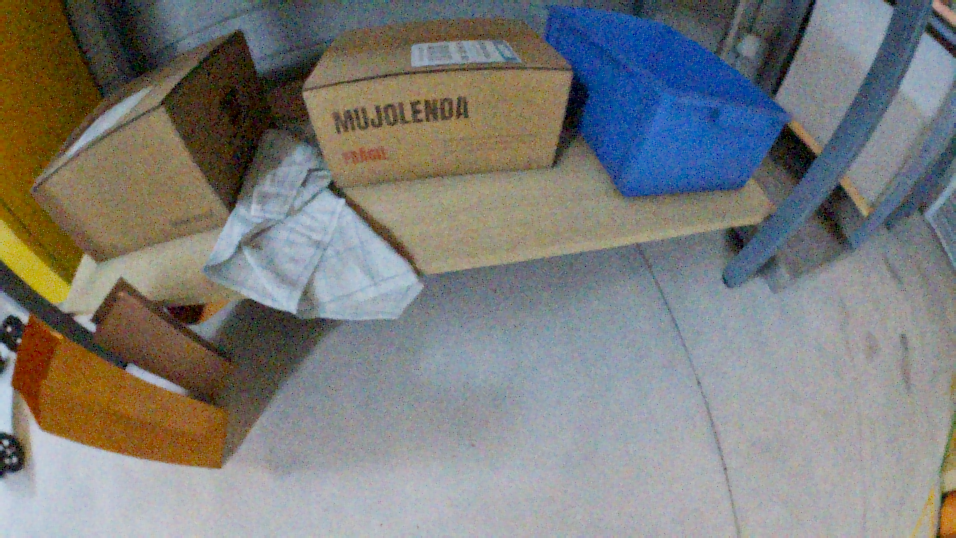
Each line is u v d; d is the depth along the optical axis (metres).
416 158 0.394
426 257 0.352
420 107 0.335
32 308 0.181
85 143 0.199
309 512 0.318
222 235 0.357
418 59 0.310
